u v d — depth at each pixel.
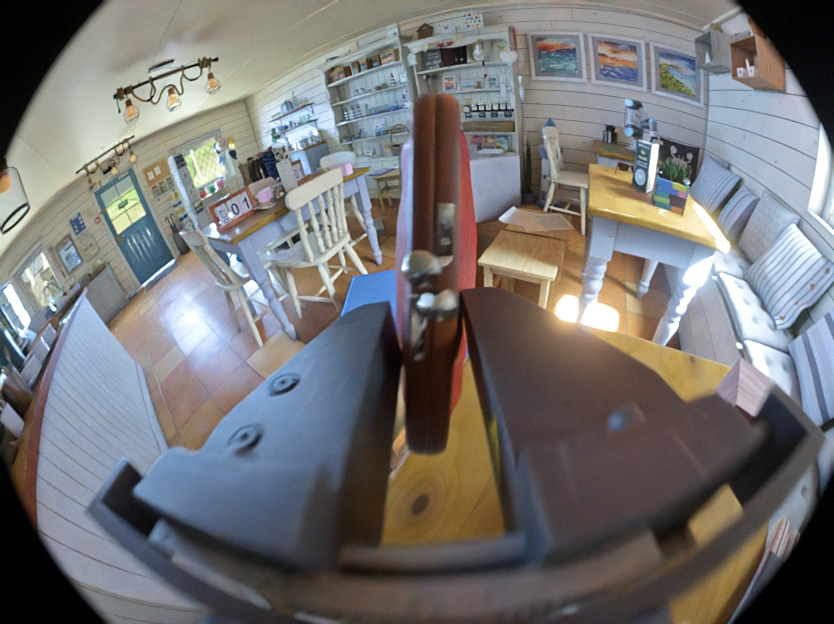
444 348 0.071
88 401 0.574
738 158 0.843
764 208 0.585
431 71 2.220
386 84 2.591
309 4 1.152
